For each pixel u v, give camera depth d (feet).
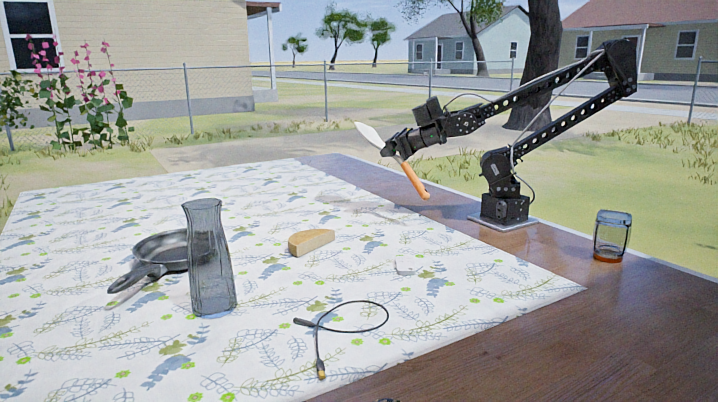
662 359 2.257
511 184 4.052
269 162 6.821
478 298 2.872
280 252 3.611
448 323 2.606
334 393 2.074
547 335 2.479
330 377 2.176
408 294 2.936
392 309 2.763
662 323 2.564
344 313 2.727
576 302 2.807
